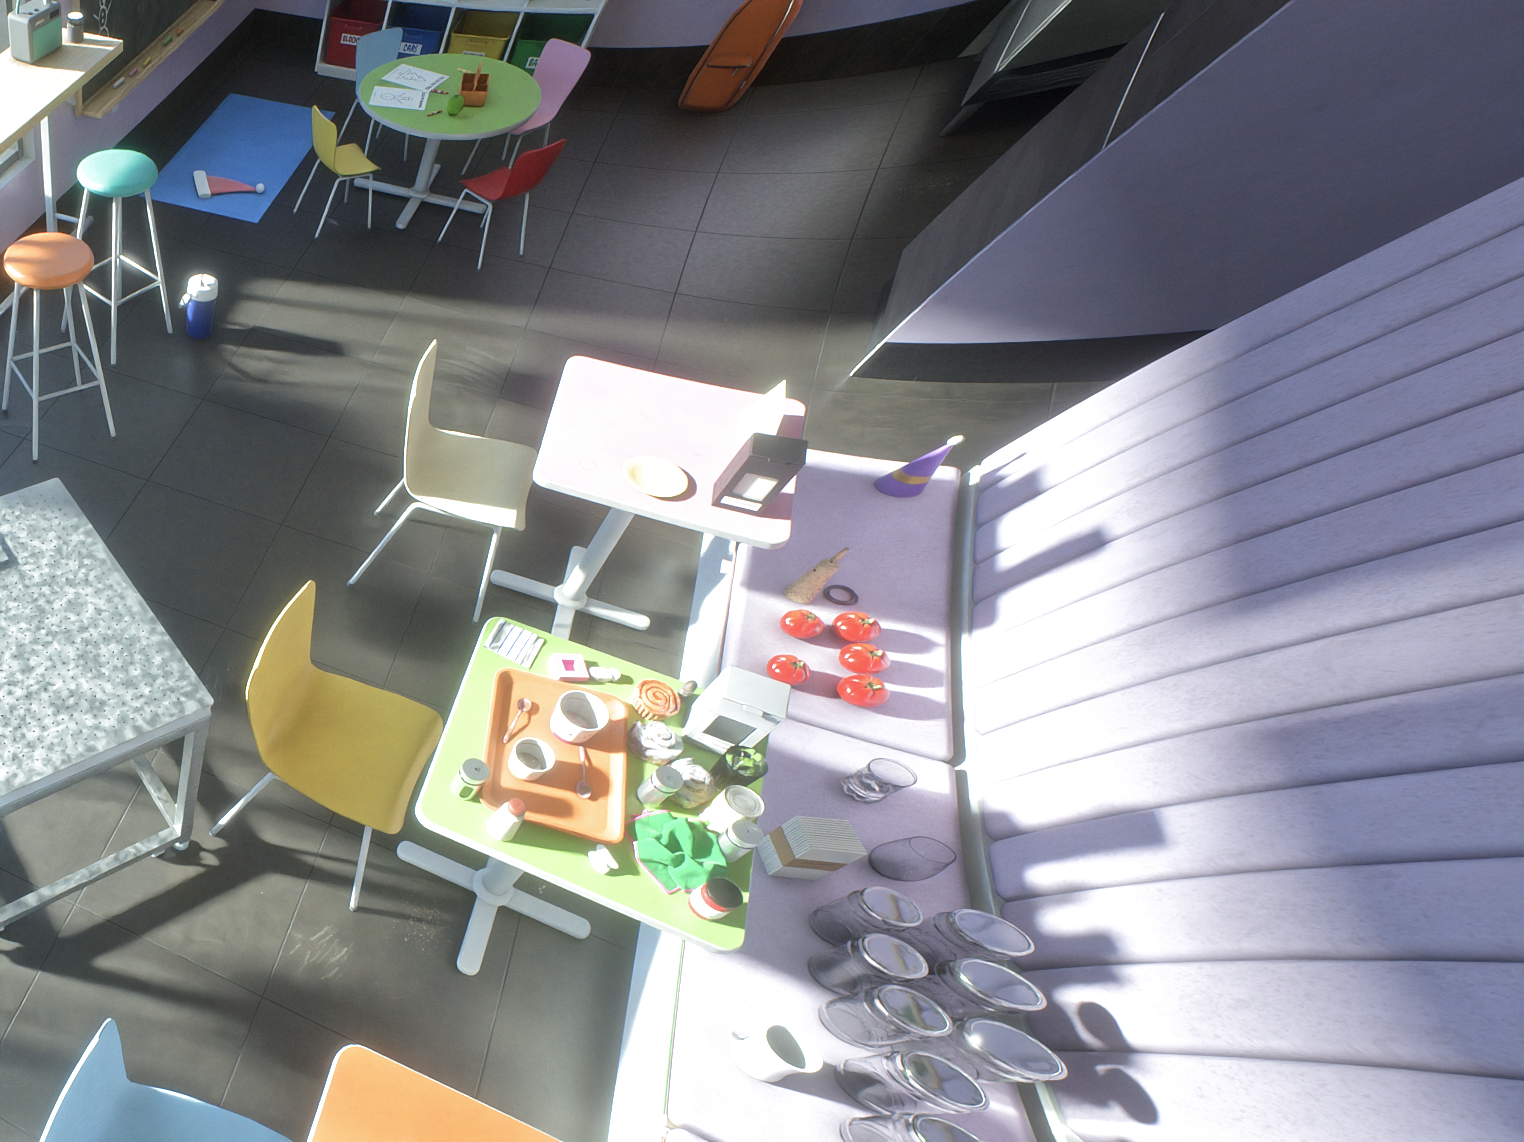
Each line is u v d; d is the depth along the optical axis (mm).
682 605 3349
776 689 1982
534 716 2160
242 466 3814
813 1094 1962
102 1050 1750
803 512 2971
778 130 5314
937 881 2240
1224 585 2275
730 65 5345
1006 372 3961
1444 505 2171
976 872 2281
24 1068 2420
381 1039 2458
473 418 3984
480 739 2127
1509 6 3400
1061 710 2321
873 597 2755
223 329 4388
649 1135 2050
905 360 4000
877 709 2523
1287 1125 1800
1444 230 2596
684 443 2736
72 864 2760
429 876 2731
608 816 2003
